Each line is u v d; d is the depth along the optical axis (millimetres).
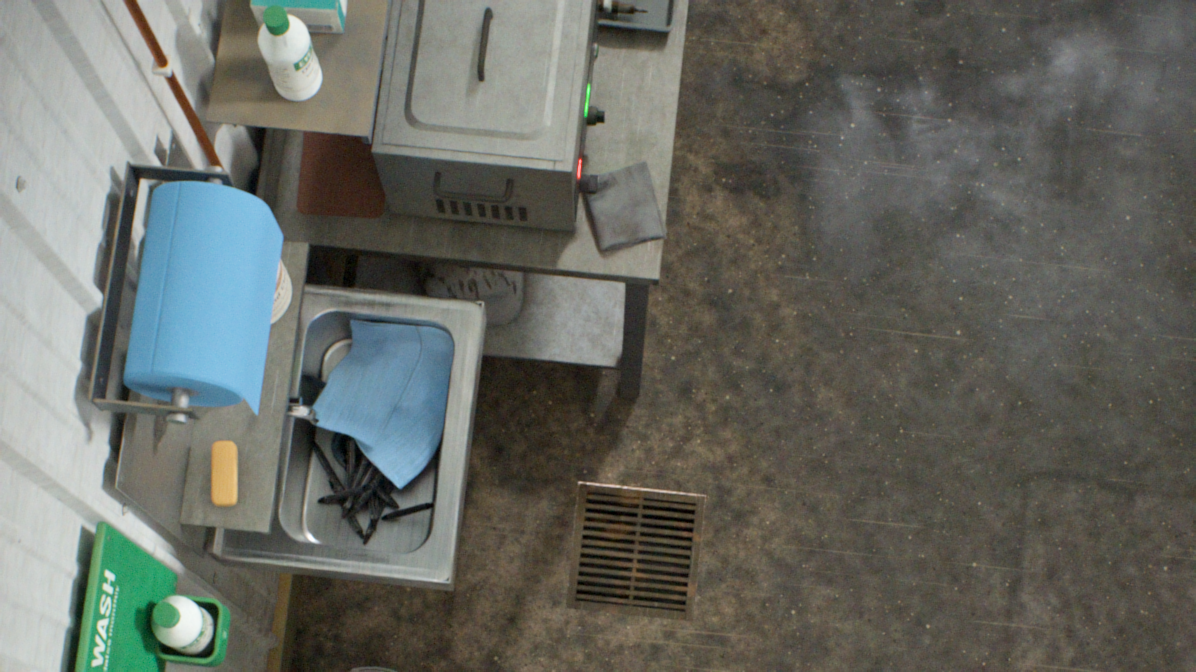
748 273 3992
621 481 3922
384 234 3108
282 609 3725
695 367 3960
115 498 2498
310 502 3150
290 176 3123
